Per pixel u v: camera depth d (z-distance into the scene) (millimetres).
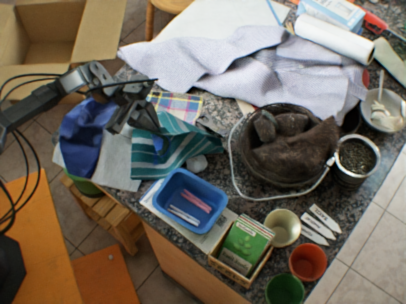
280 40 1198
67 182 1691
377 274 1878
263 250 959
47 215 1100
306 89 1136
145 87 907
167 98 1226
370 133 1168
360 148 1052
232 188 1103
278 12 1371
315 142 1018
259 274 1003
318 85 1118
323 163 1012
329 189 1096
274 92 1146
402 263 1896
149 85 899
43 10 2288
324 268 934
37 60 2455
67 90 868
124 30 2554
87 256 1930
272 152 1018
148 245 1965
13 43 2290
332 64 1149
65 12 2307
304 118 1056
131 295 1850
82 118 1143
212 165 1132
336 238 1038
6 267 1007
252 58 1197
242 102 1200
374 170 1013
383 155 1137
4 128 794
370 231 1972
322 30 1188
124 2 2177
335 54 1201
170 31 1334
